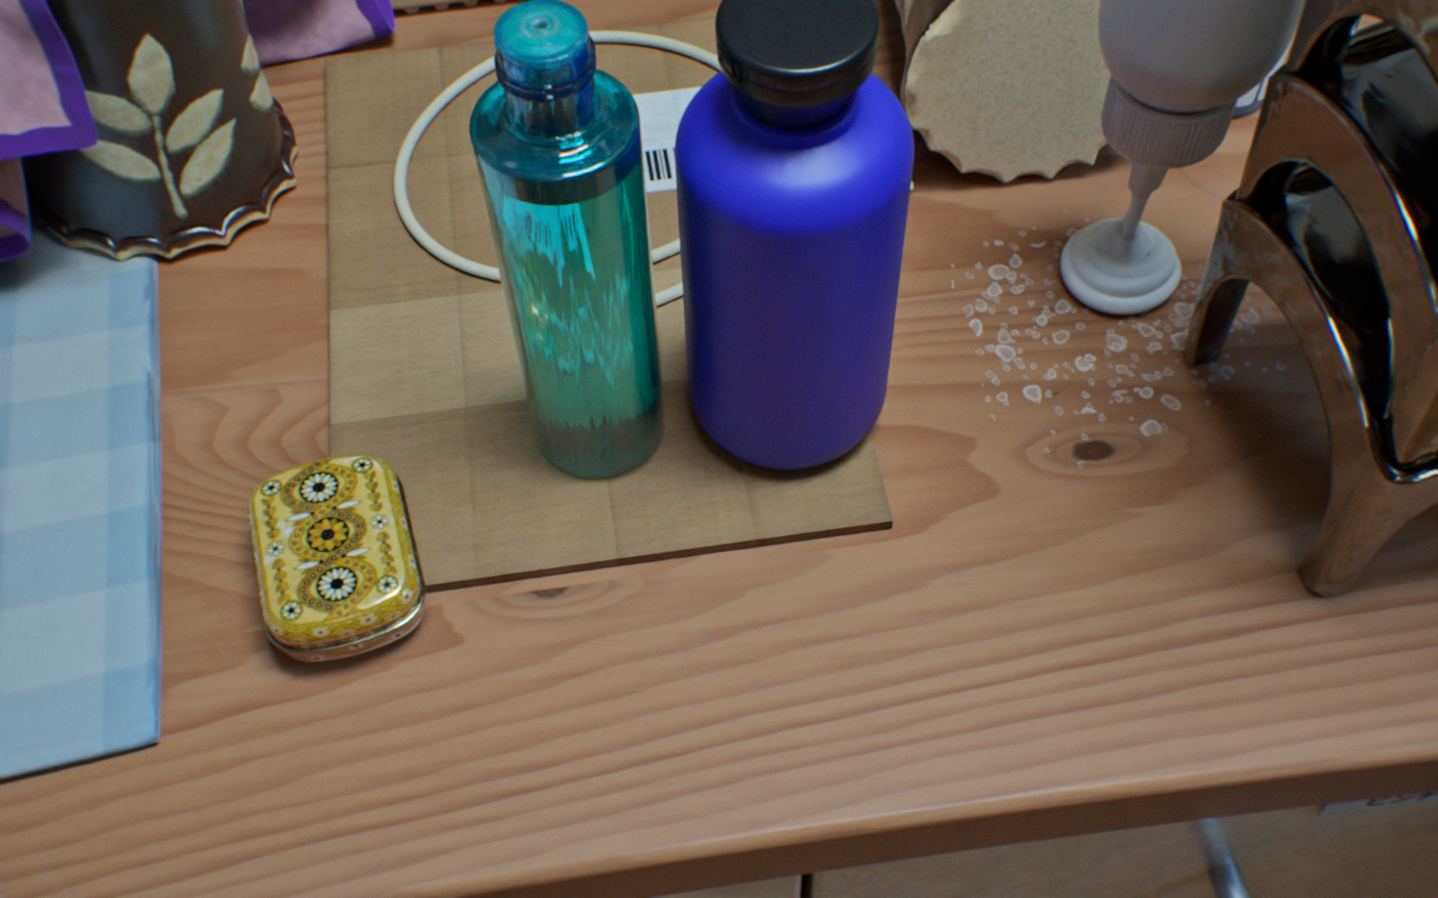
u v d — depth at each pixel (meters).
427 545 0.457
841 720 0.425
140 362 0.502
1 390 0.495
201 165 0.509
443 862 0.405
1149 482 0.469
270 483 0.447
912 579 0.451
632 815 0.411
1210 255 0.457
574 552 0.454
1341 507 0.412
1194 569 0.451
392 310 0.511
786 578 0.452
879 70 0.580
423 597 0.435
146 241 0.522
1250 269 0.431
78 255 0.529
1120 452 0.476
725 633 0.442
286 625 0.421
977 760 0.418
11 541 0.462
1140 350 0.499
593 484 0.468
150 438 0.484
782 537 0.456
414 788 0.417
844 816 0.409
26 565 0.457
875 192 0.377
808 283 0.391
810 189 0.372
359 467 0.449
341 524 0.437
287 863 0.407
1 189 0.489
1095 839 0.470
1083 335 0.503
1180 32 0.408
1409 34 0.343
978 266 0.522
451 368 0.496
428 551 0.455
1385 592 0.445
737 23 0.360
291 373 0.502
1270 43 0.413
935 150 0.525
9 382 0.497
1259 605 0.444
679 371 0.493
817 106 0.366
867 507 0.461
